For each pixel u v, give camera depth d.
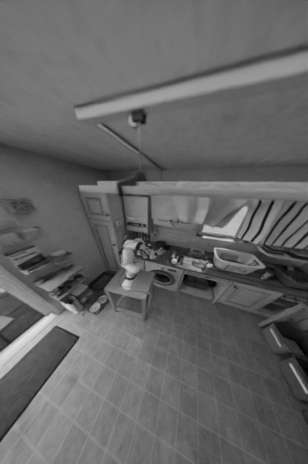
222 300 1.517
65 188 1.146
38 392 0.880
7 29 0.197
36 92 0.325
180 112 0.384
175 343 1.198
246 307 1.437
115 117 0.371
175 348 1.159
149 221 1.567
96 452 0.686
